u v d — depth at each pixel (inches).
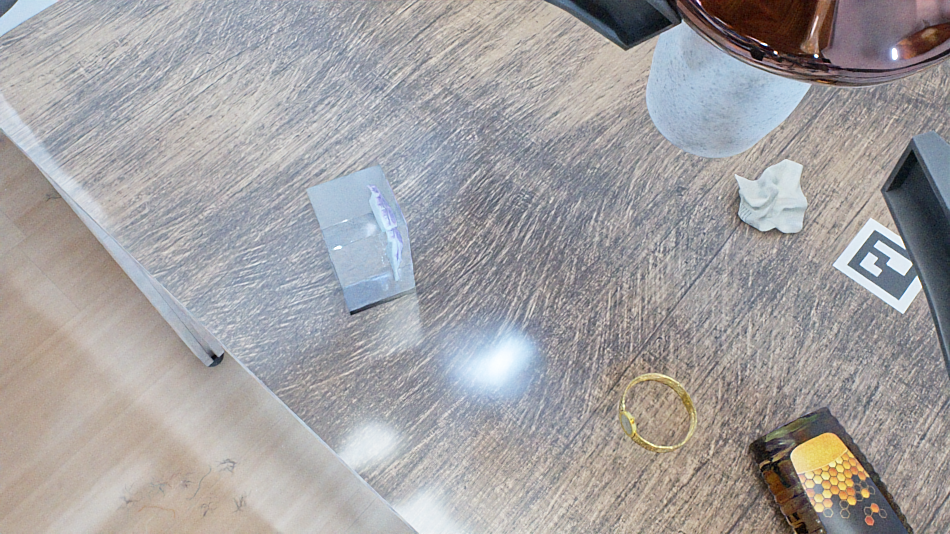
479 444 22.91
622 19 11.75
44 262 61.51
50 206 64.21
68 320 58.96
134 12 31.93
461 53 30.83
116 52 30.78
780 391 23.79
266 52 30.80
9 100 29.50
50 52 30.77
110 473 53.13
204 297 25.29
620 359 24.30
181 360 57.39
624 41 11.86
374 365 24.14
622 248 26.34
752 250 26.33
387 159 28.16
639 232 26.66
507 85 30.00
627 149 28.47
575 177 27.81
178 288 25.45
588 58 30.75
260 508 52.06
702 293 25.49
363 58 30.67
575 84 30.05
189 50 30.84
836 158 28.35
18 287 60.36
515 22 31.73
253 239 26.41
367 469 22.51
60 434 54.48
